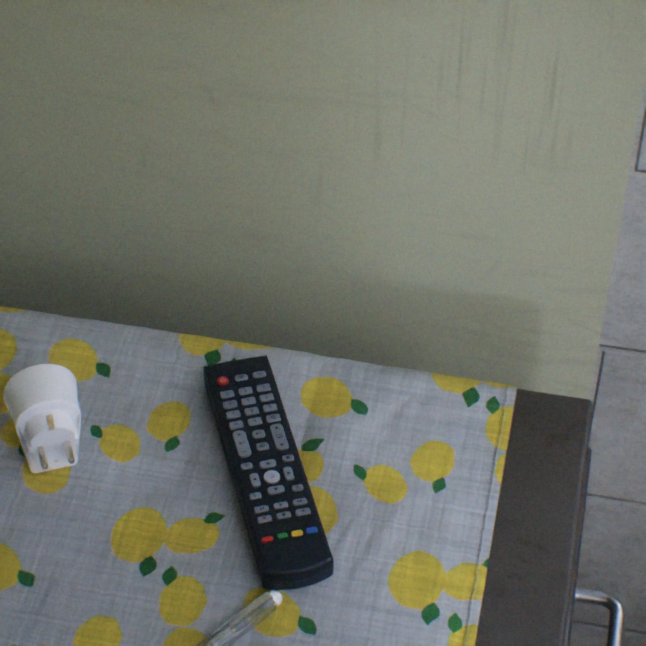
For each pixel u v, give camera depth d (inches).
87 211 65.19
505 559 51.44
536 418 55.15
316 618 49.91
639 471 69.05
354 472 53.50
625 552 72.46
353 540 51.79
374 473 53.49
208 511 52.46
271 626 49.67
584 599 54.27
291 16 57.61
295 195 62.77
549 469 53.76
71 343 56.91
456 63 57.64
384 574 50.98
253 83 59.75
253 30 58.27
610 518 71.22
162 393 55.61
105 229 65.64
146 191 63.97
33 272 67.89
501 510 52.67
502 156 59.86
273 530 50.79
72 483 53.09
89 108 61.84
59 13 59.29
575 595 54.28
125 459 53.74
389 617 49.97
